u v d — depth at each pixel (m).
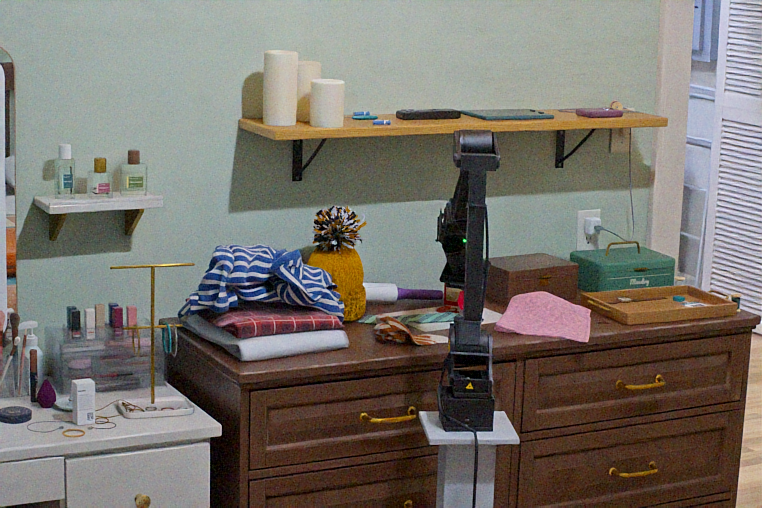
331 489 3.426
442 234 3.590
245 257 3.452
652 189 4.241
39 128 3.461
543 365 3.608
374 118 3.721
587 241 4.188
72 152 3.507
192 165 3.645
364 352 3.429
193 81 3.605
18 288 3.511
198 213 3.675
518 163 4.049
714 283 7.363
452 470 3.170
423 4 3.834
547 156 4.086
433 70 3.883
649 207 4.258
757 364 6.678
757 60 7.016
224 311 3.410
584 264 4.045
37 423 3.228
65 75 3.464
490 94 3.971
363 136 3.595
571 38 4.048
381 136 3.854
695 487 3.898
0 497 3.079
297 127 3.553
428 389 3.486
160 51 3.554
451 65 3.903
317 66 3.644
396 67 3.835
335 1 3.726
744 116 7.100
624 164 4.203
